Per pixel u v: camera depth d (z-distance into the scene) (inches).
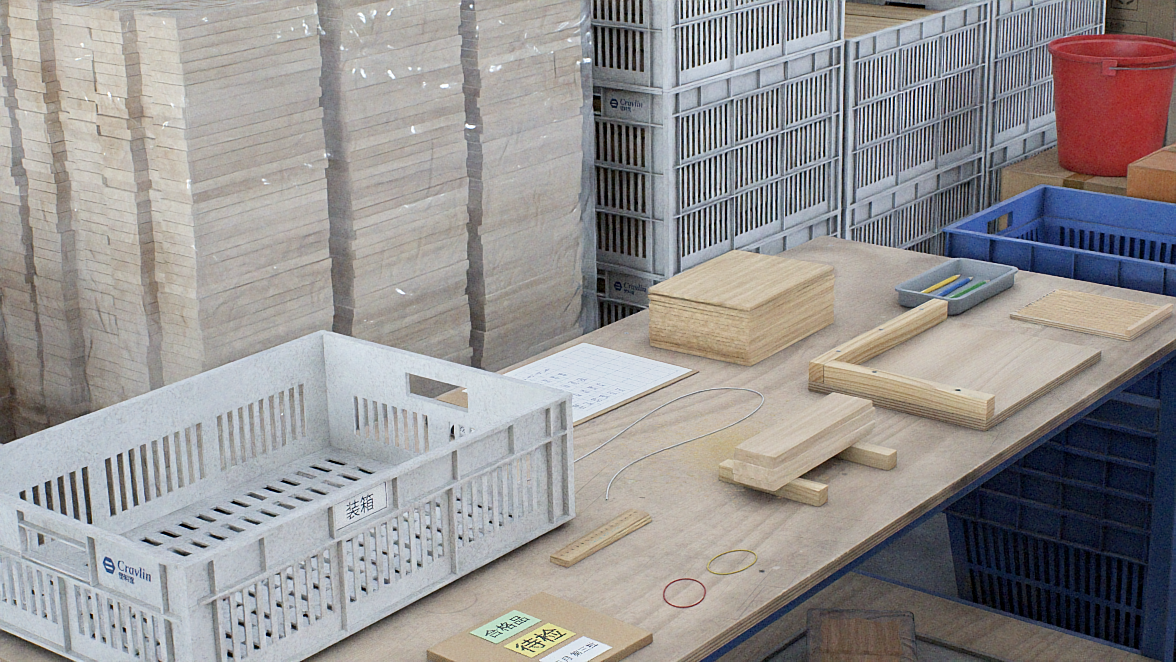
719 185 150.49
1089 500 143.86
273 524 80.32
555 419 94.02
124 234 114.88
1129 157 168.35
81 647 83.19
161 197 113.75
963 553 152.54
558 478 95.02
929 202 175.62
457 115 126.16
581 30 145.80
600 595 88.81
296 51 114.59
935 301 122.39
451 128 126.14
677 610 87.23
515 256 133.63
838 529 94.97
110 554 80.14
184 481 97.64
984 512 149.66
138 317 116.07
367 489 84.05
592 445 105.90
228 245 113.22
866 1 184.49
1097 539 144.27
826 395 112.30
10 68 118.75
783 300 119.25
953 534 152.45
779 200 156.64
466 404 111.88
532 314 136.14
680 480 101.09
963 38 175.29
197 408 97.46
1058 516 145.29
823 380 112.30
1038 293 129.35
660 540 94.23
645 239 147.64
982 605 141.64
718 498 98.81
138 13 111.10
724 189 150.34
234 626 79.83
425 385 128.86
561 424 94.44
